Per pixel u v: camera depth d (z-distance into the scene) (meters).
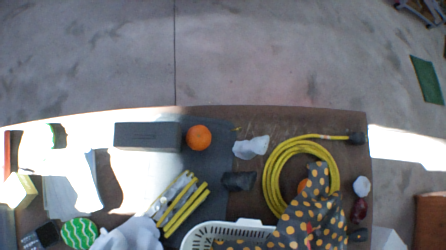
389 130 1.403
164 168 0.585
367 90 1.410
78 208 0.572
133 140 0.505
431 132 1.405
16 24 1.429
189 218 0.581
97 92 1.404
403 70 1.421
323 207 0.505
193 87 1.405
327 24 1.427
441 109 1.414
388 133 1.401
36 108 1.402
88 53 1.413
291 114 0.594
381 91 1.411
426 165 1.395
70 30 1.421
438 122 1.409
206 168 0.585
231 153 0.586
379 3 1.447
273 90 1.406
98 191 0.587
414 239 1.361
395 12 1.448
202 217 0.581
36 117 1.400
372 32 1.430
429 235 1.132
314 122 0.593
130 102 1.402
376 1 1.448
